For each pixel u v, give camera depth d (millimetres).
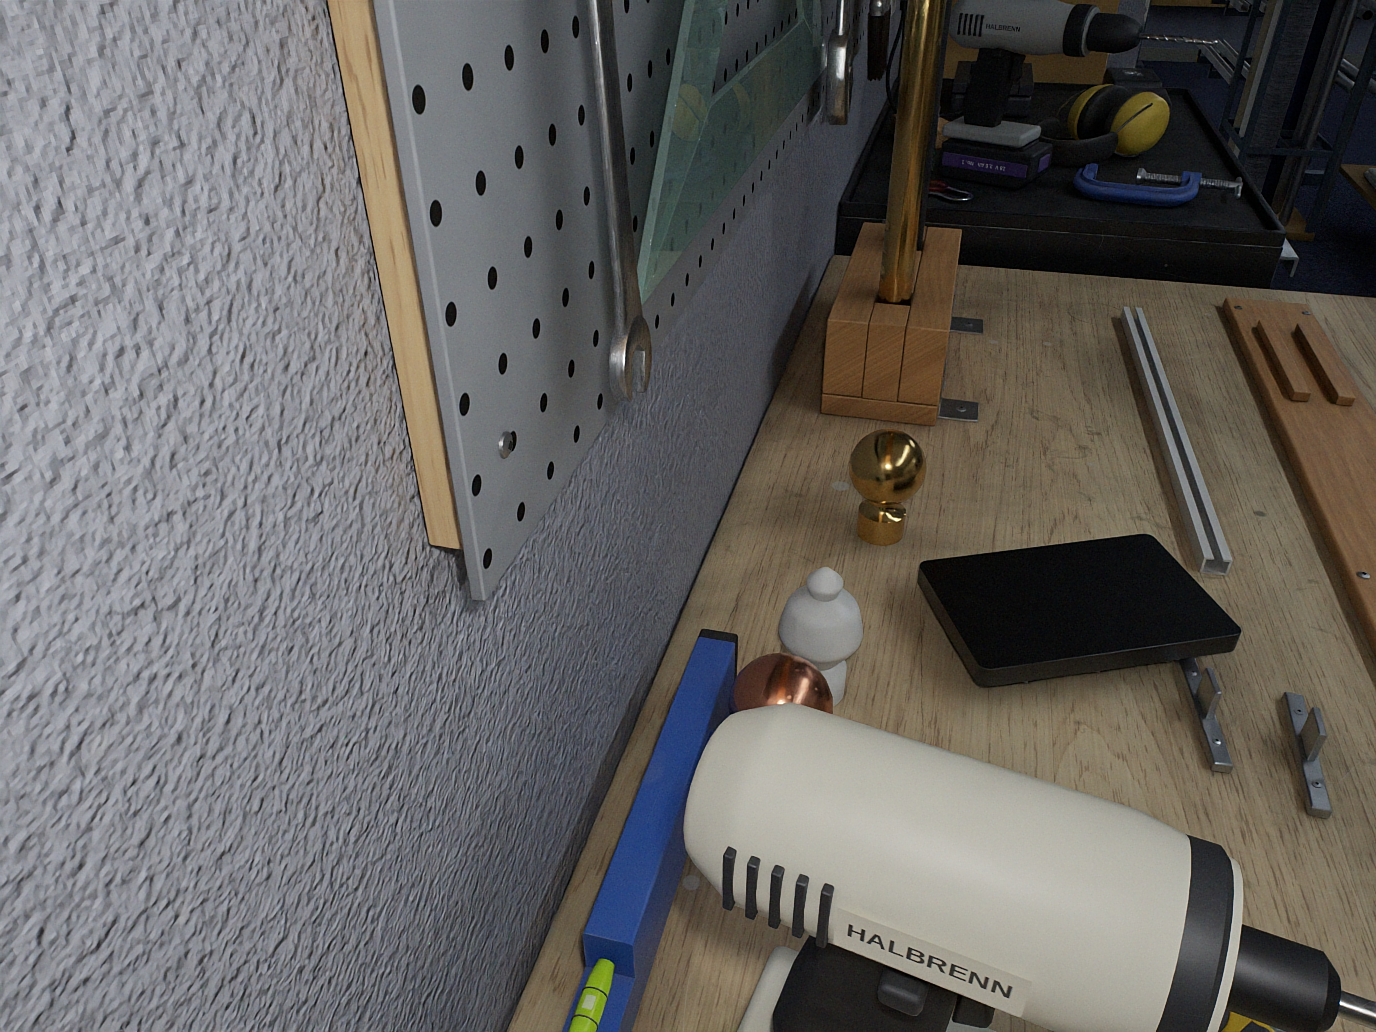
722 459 750
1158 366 937
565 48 301
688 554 680
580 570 460
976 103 1302
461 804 364
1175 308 1081
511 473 306
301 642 252
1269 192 4064
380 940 317
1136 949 242
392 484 285
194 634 214
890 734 296
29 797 178
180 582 207
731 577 702
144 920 211
